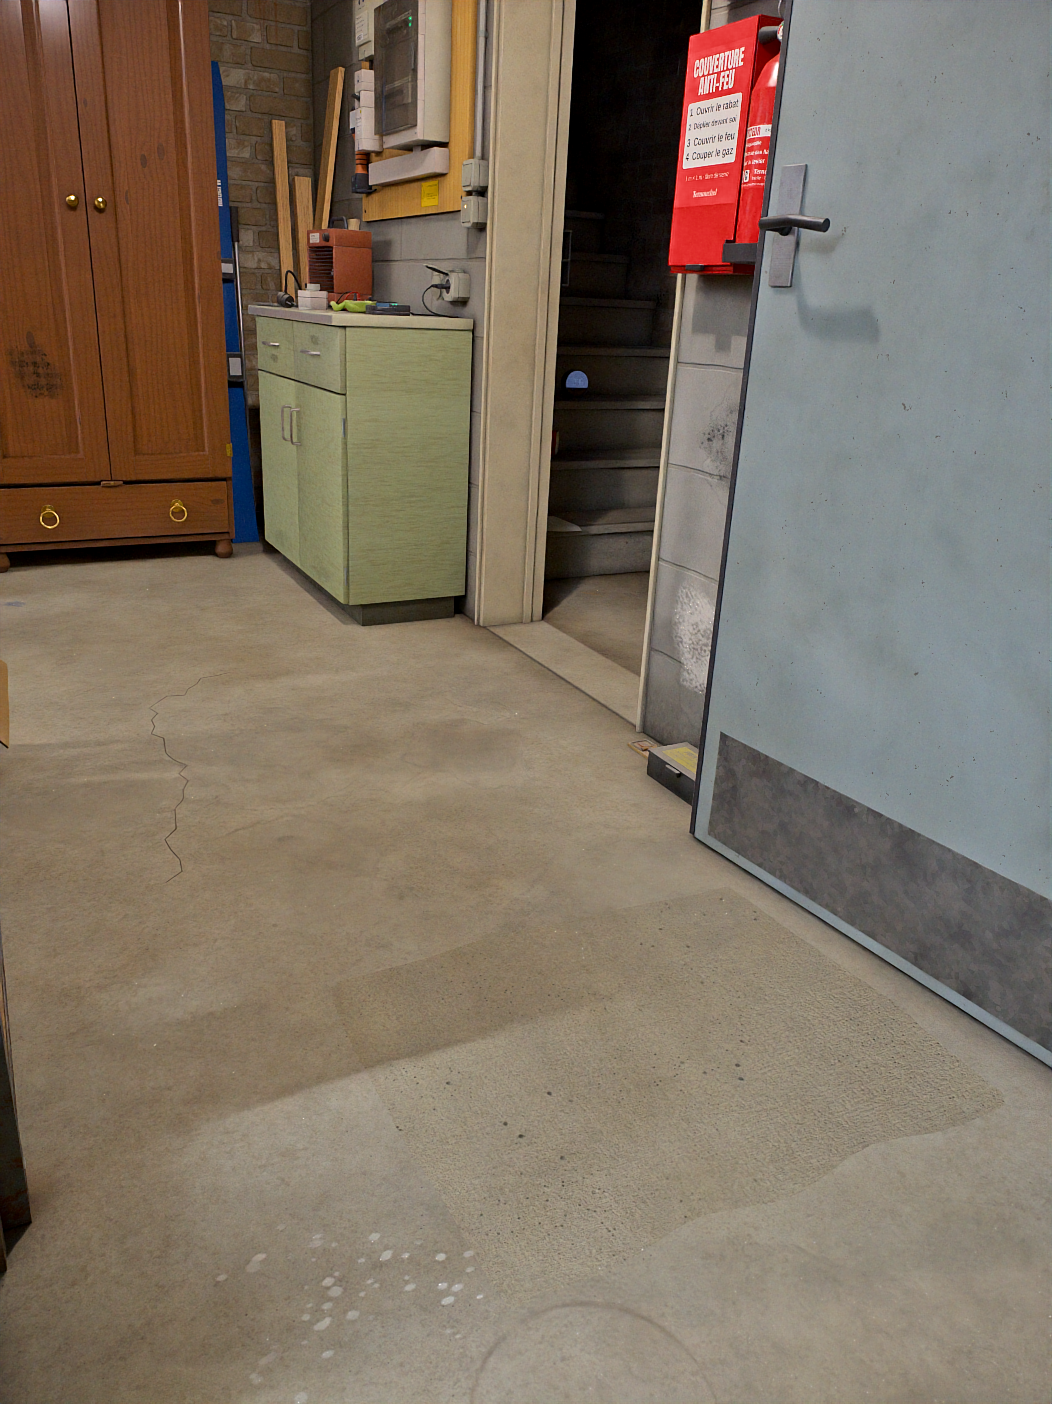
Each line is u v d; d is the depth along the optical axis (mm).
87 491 3379
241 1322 969
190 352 3380
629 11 4418
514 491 2953
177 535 3577
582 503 3840
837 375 1457
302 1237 1058
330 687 2530
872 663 1482
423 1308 990
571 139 4936
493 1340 963
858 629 1494
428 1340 960
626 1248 1063
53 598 3126
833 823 1590
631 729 2366
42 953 1483
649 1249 1064
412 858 1780
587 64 4742
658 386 4379
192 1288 999
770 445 1582
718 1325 988
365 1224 1077
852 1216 1114
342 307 2882
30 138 2992
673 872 1776
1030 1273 1058
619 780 2110
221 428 3501
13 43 2901
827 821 1600
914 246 1325
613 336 4471
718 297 1936
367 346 2729
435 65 2727
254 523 3933
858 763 1532
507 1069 1302
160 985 1428
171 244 3249
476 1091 1264
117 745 2158
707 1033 1384
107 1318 966
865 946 1575
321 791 2003
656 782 2109
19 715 2282
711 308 1958
